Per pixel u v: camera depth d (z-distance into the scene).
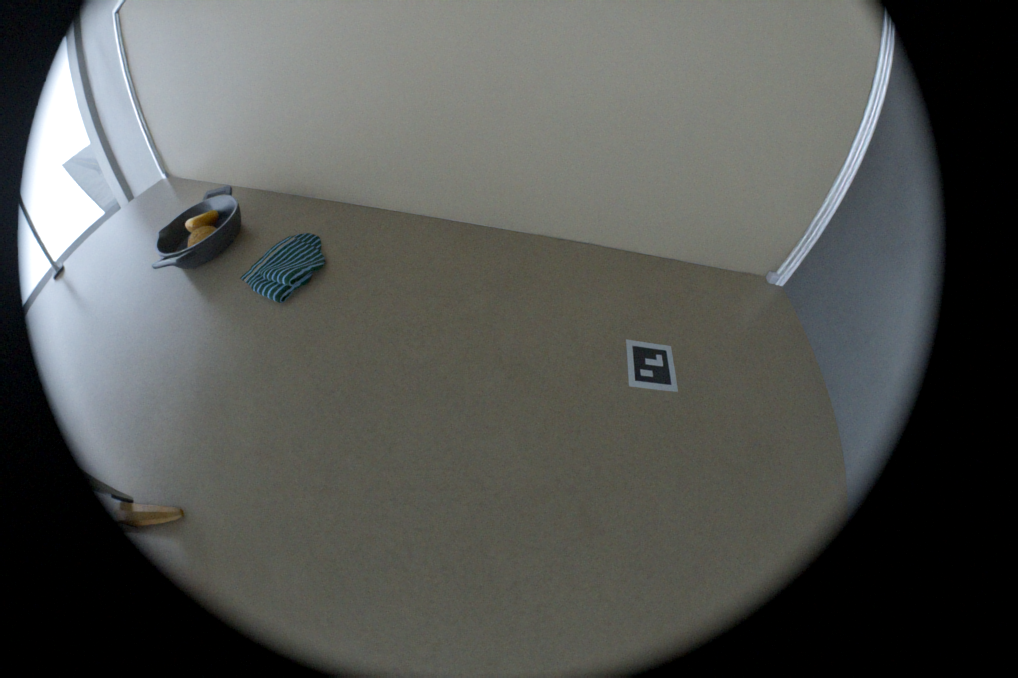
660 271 0.430
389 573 0.147
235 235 0.465
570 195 0.436
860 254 0.537
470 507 0.199
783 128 0.269
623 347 0.328
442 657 0.085
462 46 0.337
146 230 0.494
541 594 0.135
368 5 0.322
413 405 0.274
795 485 0.151
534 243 0.481
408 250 0.463
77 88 0.896
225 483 0.175
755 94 0.262
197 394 0.242
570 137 0.380
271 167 0.570
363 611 0.114
